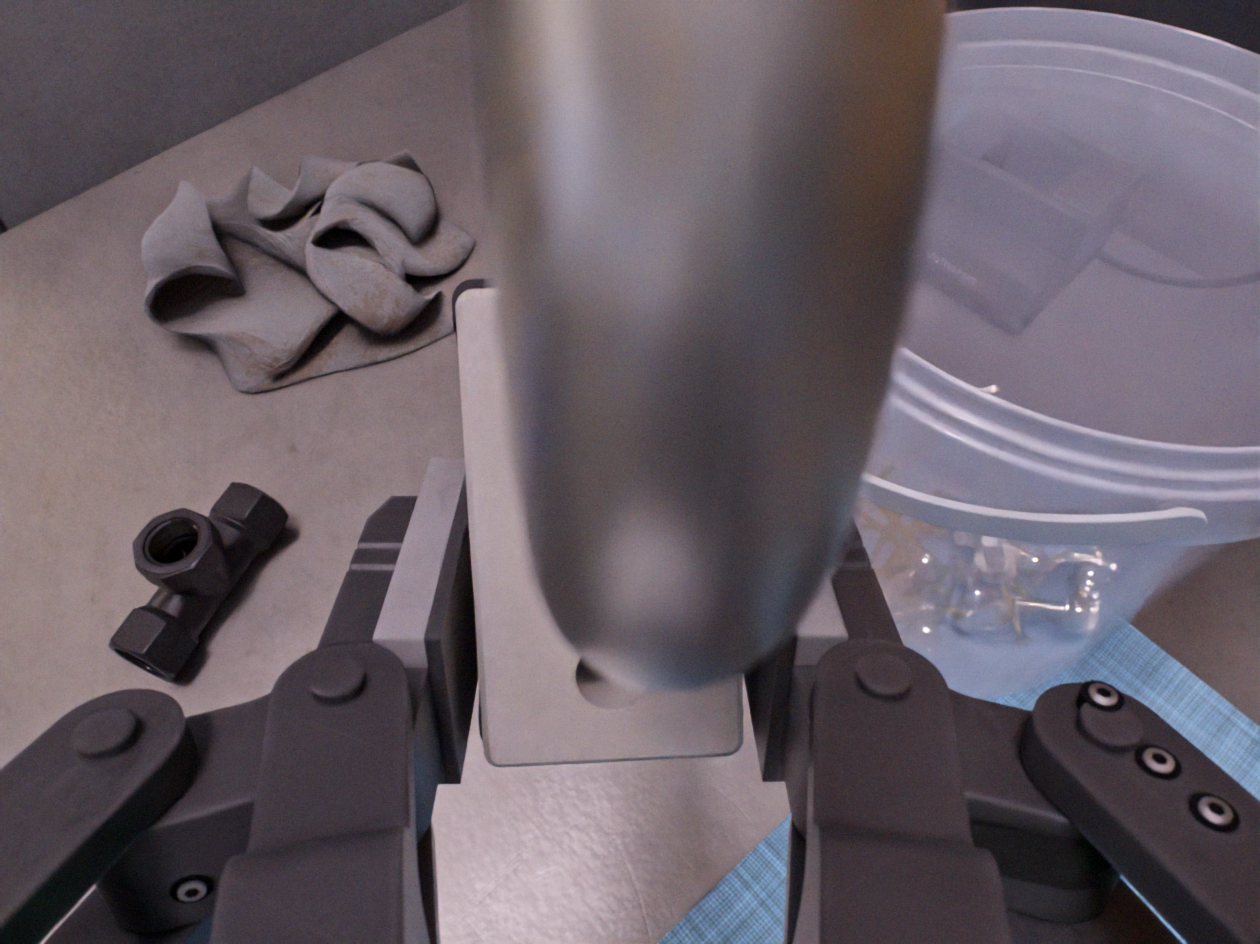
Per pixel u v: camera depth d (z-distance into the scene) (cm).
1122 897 8.5
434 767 9.3
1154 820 6.9
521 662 10.0
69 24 56.8
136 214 52.6
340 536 40.2
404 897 5.9
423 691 8.8
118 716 7.6
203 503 41.2
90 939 8.0
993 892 5.9
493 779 34.1
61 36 56.9
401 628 8.9
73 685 36.3
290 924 5.7
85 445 43.1
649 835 32.9
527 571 9.8
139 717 7.8
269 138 56.5
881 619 9.6
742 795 33.7
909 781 7.2
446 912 31.5
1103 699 7.7
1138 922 8.2
